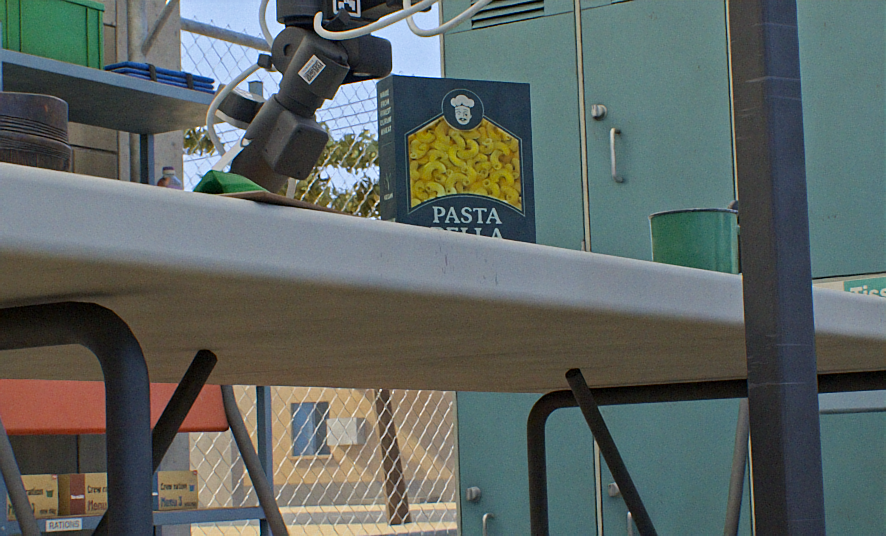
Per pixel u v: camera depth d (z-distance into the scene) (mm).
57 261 931
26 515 2411
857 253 4029
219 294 1119
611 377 2335
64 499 4918
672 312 1458
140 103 5280
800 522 1334
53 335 1089
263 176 1824
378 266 1140
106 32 5947
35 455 5544
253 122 1810
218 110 1875
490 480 4485
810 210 4093
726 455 4162
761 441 1353
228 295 1127
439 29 1669
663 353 1872
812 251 4084
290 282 1077
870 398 3001
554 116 4455
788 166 1364
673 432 4235
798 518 1333
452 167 1683
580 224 4398
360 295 1157
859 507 3990
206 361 1574
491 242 1251
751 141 1370
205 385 2769
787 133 1367
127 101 5246
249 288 1090
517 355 1818
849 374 2348
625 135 4350
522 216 1709
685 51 4280
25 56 4767
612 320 1426
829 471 4031
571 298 1330
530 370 2102
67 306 1087
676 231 1783
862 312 1779
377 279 1139
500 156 1706
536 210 4465
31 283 1021
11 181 899
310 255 1086
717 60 4236
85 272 978
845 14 4078
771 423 1346
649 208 4304
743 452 3030
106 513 1475
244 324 1341
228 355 1667
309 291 1120
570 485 4368
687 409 4220
